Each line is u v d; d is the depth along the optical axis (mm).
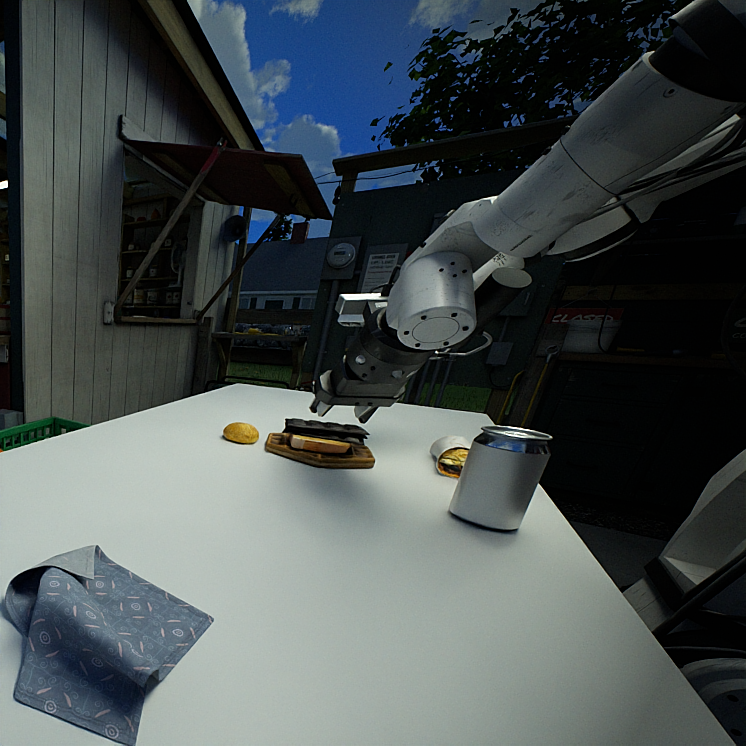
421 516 514
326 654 293
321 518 501
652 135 280
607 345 2234
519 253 369
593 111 300
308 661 287
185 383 3407
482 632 319
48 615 280
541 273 2452
